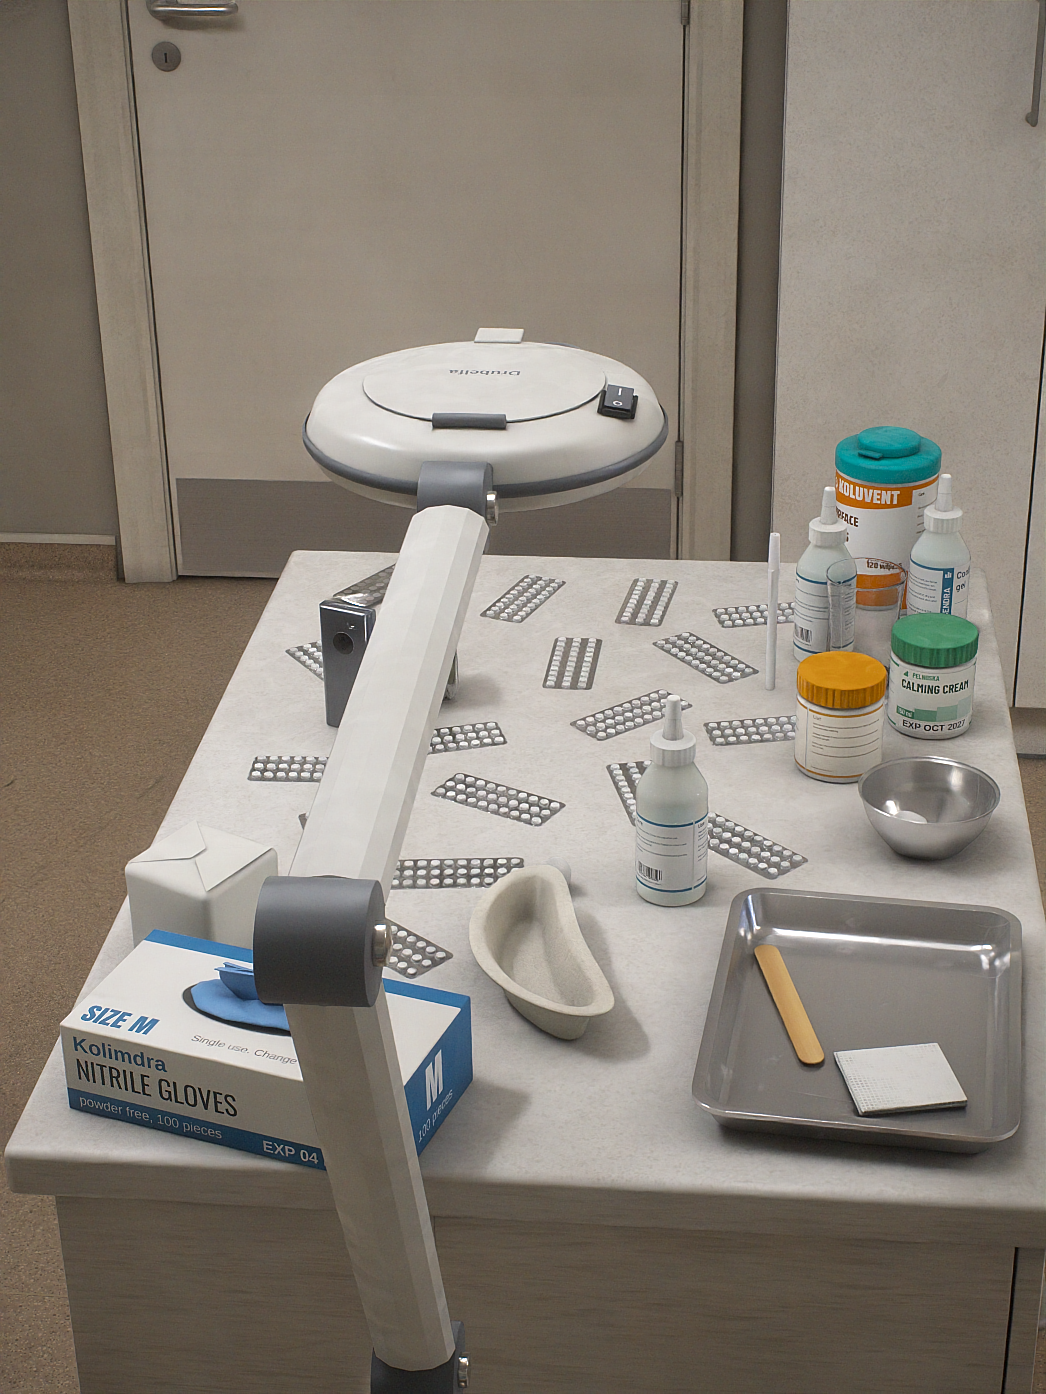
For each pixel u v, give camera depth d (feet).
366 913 2.881
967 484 11.322
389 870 3.071
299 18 12.741
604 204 13.020
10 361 13.806
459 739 6.730
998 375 11.068
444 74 12.795
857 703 6.360
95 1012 5.147
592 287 13.236
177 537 14.184
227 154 13.113
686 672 7.098
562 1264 5.145
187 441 13.901
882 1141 5.016
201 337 13.605
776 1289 5.115
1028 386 11.077
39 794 11.945
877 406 11.195
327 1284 5.238
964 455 11.259
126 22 12.841
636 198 12.987
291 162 13.096
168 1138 5.109
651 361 13.392
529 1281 5.175
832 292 10.974
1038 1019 5.453
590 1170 4.987
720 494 13.643
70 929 10.803
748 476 13.653
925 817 6.263
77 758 12.283
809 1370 5.205
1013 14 10.341
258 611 13.882
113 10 12.787
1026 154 10.603
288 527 14.077
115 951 5.776
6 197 13.368
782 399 11.228
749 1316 5.155
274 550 14.153
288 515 14.043
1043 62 10.418
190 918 5.527
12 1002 10.281
